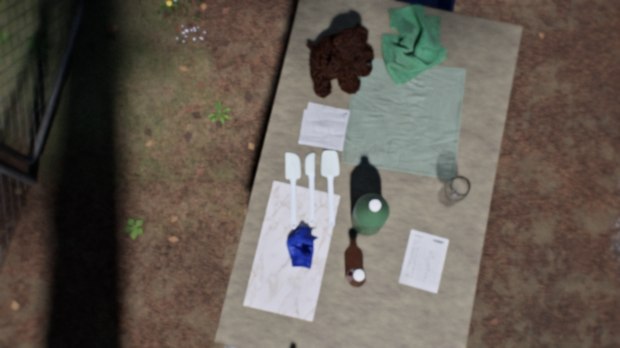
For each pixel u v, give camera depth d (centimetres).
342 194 231.3
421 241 228.0
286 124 236.3
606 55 351.5
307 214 229.6
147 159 340.0
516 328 323.8
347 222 229.3
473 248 227.6
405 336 221.8
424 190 231.6
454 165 233.3
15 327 323.6
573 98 346.9
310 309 223.2
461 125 236.3
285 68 240.4
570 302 326.4
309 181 231.3
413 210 230.2
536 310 325.6
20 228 333.0
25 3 356.6
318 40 242.6
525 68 350.2
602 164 340.0
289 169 232.1
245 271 225.9
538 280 328.4
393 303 223.9
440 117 236.8
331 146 233.7
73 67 349.7
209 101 346.3
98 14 355.6
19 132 342.7
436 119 236.6
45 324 323.8
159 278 328.1
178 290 327.0
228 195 336.4
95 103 345.9
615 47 352.4
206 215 334.4
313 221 228.4
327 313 223.2
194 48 352.1
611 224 334.0
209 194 336.5
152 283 327.6
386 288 224.9
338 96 238.4
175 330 323.2
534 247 331.6
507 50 241.9
